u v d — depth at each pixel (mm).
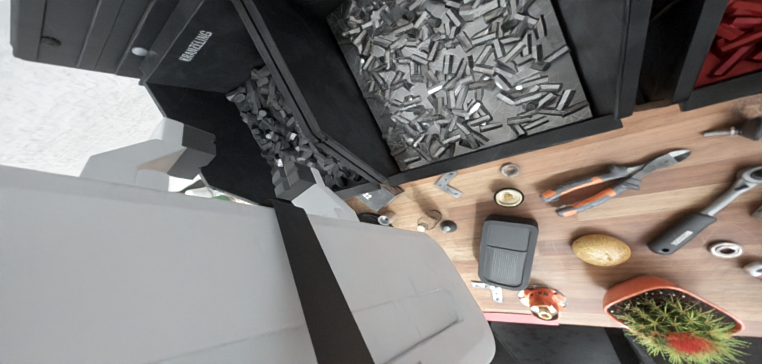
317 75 143
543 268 498
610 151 389
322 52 156
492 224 470
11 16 138
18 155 269
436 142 168
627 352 840
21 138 243
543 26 122
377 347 60
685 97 95
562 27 123
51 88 204
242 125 242
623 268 435
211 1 135
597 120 111
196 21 145
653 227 397
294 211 71
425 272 102
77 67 173
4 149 246
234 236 52
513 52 129
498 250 478
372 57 164
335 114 144
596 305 476
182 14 144
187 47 164
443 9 140
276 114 217
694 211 364
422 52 152
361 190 185
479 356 84
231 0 125
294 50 133
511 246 465
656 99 111
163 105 191
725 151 335
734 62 98
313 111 129
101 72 187
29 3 123
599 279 459
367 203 574
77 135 286
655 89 109
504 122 146
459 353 77
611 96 102
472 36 138
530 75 131
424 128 165
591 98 124
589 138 396
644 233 405
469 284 590
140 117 322
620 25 76
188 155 77
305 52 141
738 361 1046
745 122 319
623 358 828
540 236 480
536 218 472
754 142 321
